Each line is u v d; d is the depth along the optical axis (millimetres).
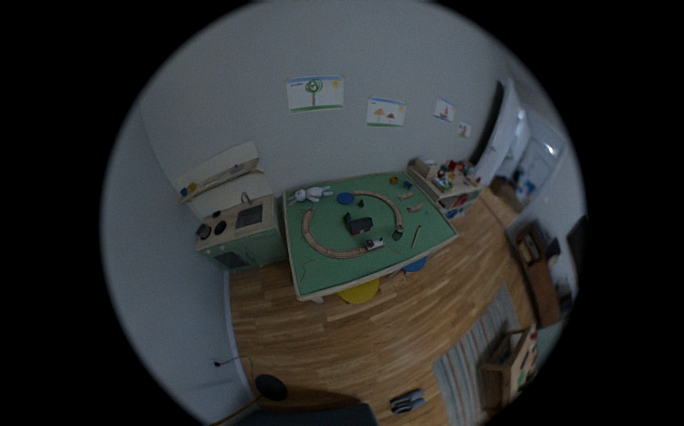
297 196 822
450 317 820
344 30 193
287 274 1077
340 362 679
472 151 1152
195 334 343
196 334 351
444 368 530
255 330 763
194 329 359
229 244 716
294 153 752
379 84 514
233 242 718
